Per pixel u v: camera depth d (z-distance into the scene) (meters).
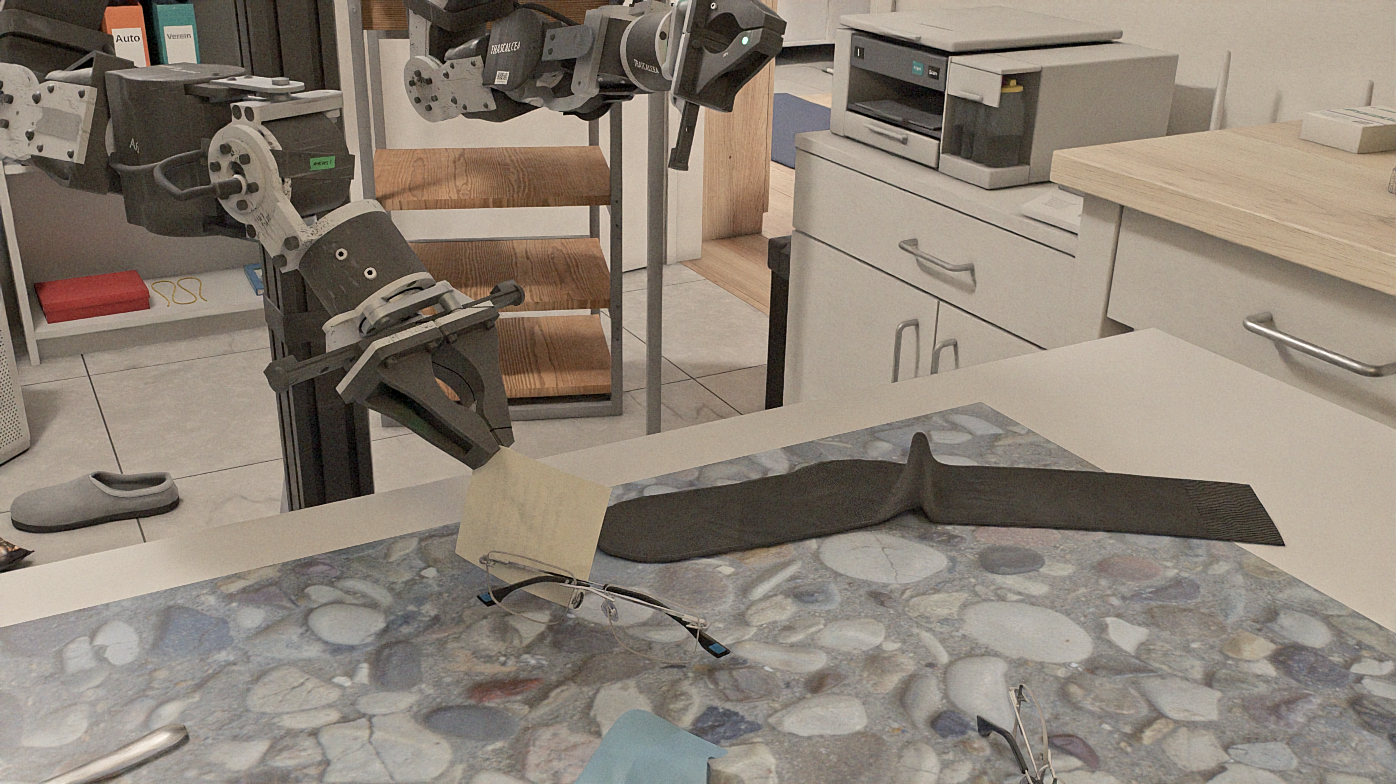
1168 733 0.645
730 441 0.934
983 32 1.988
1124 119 1.962
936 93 2.228
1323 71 1.860
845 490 0.864
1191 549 0.809
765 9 0.884
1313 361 1.152
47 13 0.844
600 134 3.499
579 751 0.623
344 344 0.682
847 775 0.612
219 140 0.707
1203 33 2.025
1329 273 1.086
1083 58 1.913
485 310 0.729
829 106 5.892
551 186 2.716
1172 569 0.787
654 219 2.103
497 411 0.711
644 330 3.306
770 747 0.629
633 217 3.660
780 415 0.977
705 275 3.709
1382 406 1.102
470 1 1.098
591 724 0.641
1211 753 0.632
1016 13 2.189
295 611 0.725
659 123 2.045
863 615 0.734
